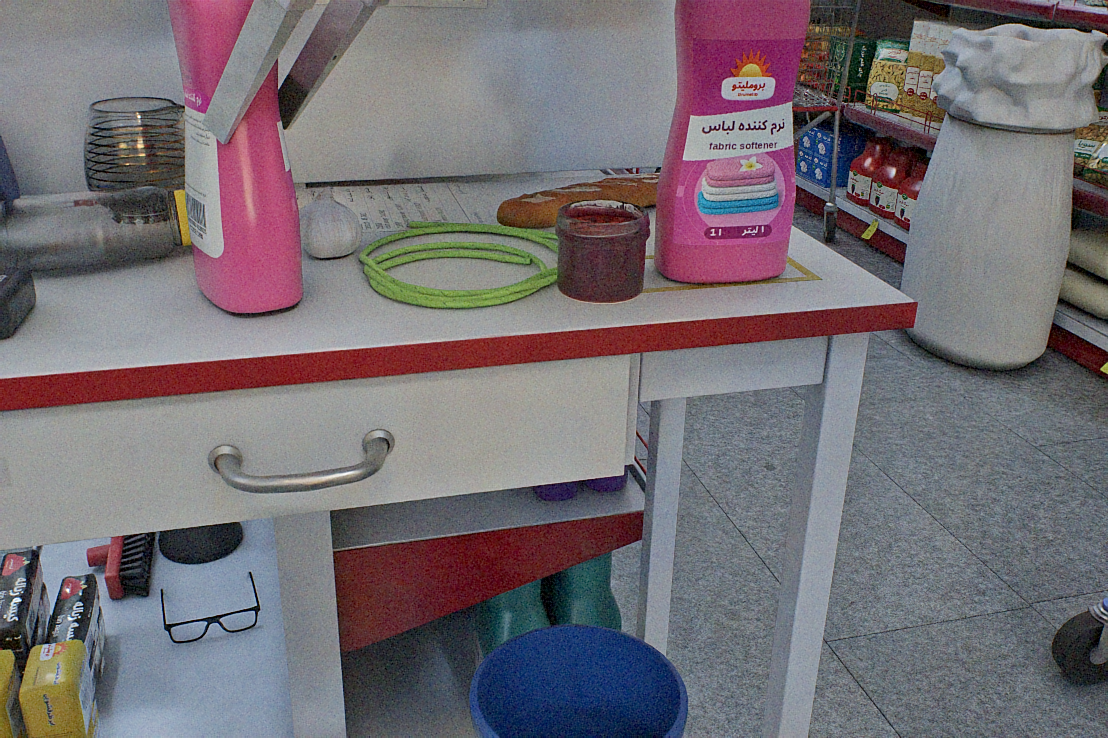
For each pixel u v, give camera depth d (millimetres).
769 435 2514
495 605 1365
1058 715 1670
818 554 857
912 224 2986
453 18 977
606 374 724
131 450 656
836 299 756
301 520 1149
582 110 1044
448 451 716
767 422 2576
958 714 1668
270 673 1512
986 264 2750
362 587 1224
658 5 1023
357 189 998
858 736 1619
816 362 788
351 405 683
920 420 2604
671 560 1231
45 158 933
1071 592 1969
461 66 996
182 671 1512
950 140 2814
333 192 986
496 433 720
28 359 632
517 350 689
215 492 682
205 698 1463
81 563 1745
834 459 822
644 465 2370
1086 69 2558
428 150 1020
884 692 1710
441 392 697
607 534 1287
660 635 1272
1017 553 2083
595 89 1039
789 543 875
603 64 1031
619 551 2059
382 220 907
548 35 1006
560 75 1025
